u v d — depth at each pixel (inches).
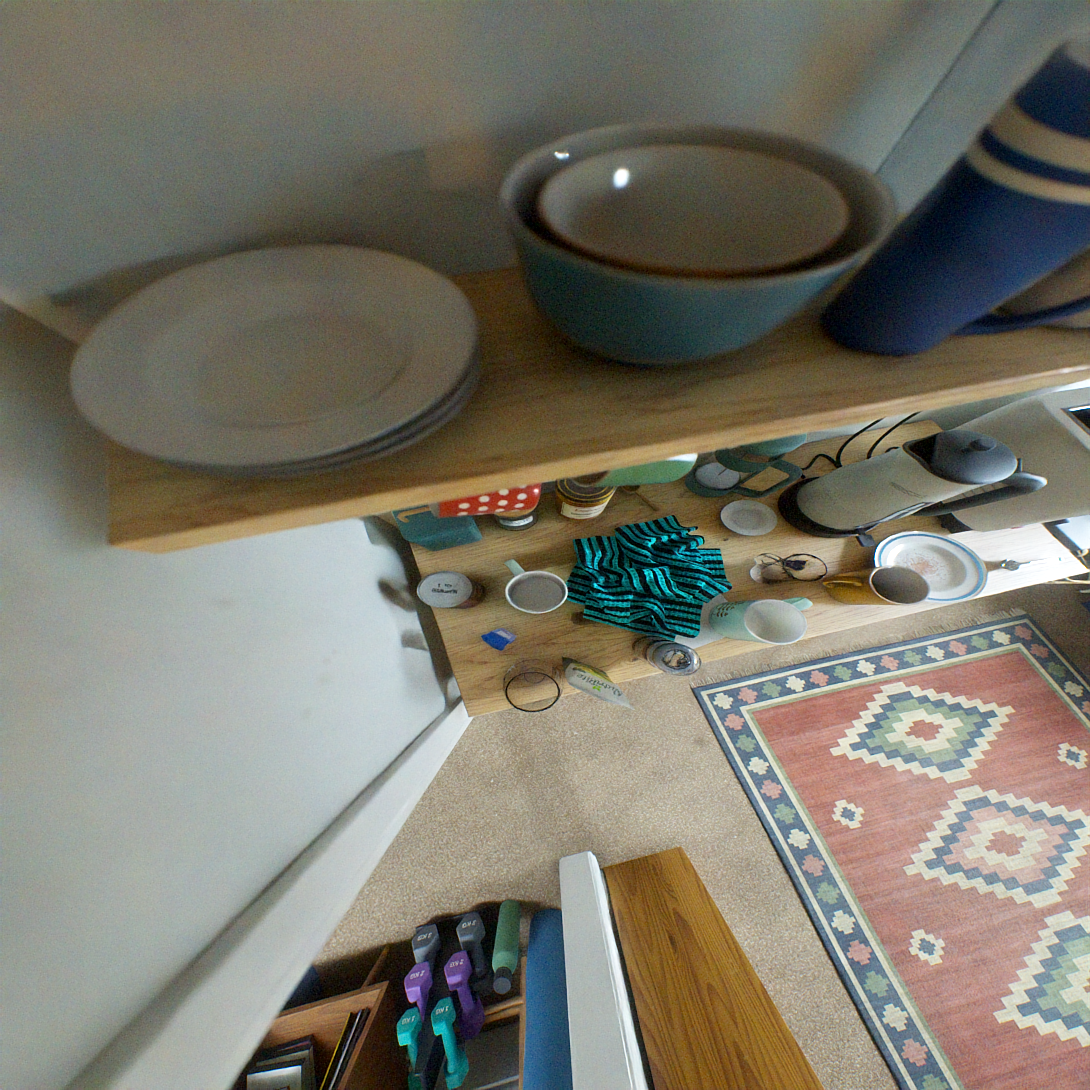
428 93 5.37
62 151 5.17
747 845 43.79
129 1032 4.48
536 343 7.32
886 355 7.08
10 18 4.12
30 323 7.13
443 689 20.30
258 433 5.32
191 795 6.29
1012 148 4.34
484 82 5.38
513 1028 37.70
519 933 40.84
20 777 4.58
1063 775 46.29
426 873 42.79
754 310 4.69
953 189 4.92
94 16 4.22
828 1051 37.47
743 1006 26.38
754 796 45.44
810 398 6.80
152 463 6.27
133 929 4.95
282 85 5.01
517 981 39.39
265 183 5.98
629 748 47.55
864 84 6.37
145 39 4.43
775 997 38.95
